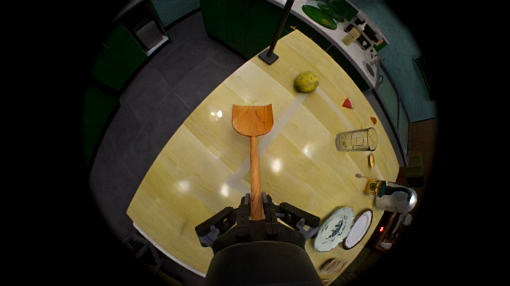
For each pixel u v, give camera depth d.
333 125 0.407
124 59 0.708
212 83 1.213
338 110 0.424
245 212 0.112
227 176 0.319
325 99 0.419
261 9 0.586
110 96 0.765
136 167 0.899
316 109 0.403
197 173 0.304
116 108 0.900
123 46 0.591
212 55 1.267
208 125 0.332
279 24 0.246
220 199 0.303
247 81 0.373
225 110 0.347
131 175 0.862
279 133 0.364
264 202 0.142
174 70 1.155
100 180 0.672
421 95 0.440
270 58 0.391
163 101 1.082
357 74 0.537
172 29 1.234
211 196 0.300
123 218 0.681
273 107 0.374
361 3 0.400
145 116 1.013
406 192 0.224
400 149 0.541
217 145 0.328
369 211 0.363
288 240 0.069
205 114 0.335
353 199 0.380
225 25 0.922
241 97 0.361
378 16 0.380
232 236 0.078
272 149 0.353
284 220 0.118
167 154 0.295
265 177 0.336
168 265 0.674
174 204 0.271
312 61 0.443
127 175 0.845
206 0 0.693
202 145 0.320
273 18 0.609
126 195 0.785
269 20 0.641
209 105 0.341
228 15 0.780
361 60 0.500
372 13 0.401
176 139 0.308
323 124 0.399
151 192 0.260
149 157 0.961
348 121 0.428
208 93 1.189
